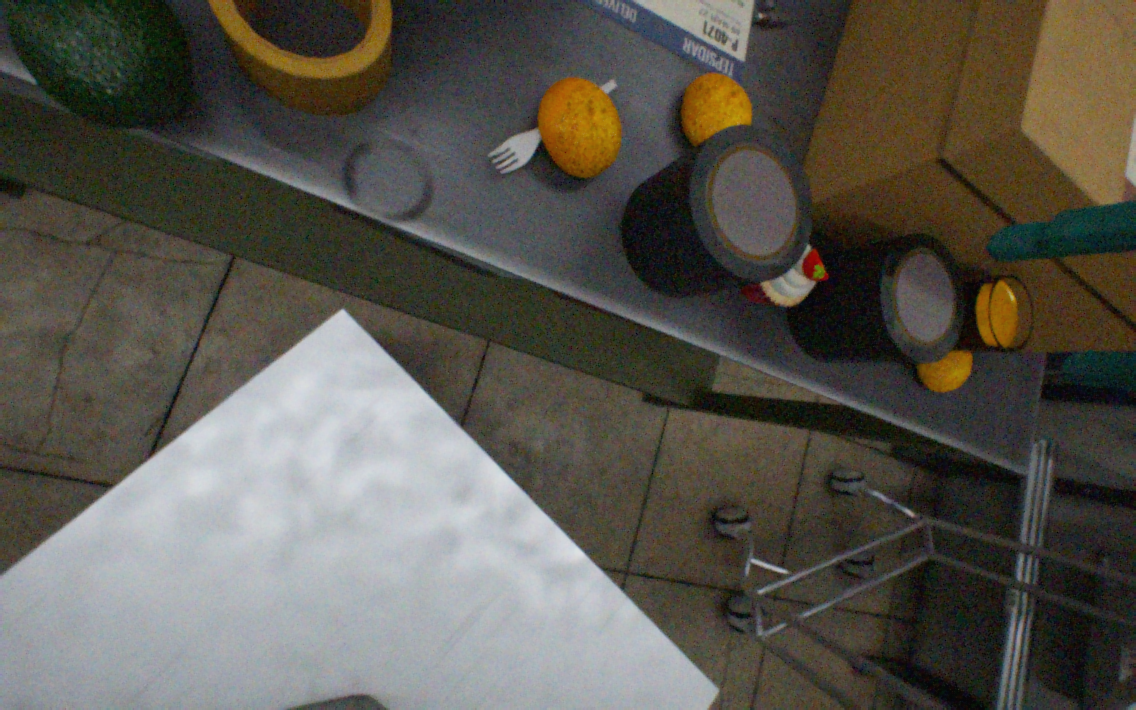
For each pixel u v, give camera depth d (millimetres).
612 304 414
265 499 384
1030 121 314
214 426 373
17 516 915
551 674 471
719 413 1141
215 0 269
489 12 380
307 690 391
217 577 370
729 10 473
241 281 1066
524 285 1069
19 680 326
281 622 386
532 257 387
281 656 385
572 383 1364
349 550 406
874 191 420
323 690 395
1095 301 458
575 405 1366
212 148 306
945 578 1860
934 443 695
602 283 410
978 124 339
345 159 336
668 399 1213
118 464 975
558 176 398
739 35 477
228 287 1056
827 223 489
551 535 476
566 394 1356
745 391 1604
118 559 348
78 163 783
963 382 601
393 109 349
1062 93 331
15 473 916
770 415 991
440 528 435
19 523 916
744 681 1564
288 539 389
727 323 461
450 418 442
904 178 393
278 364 390
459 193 366
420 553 428
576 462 1361
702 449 1530
